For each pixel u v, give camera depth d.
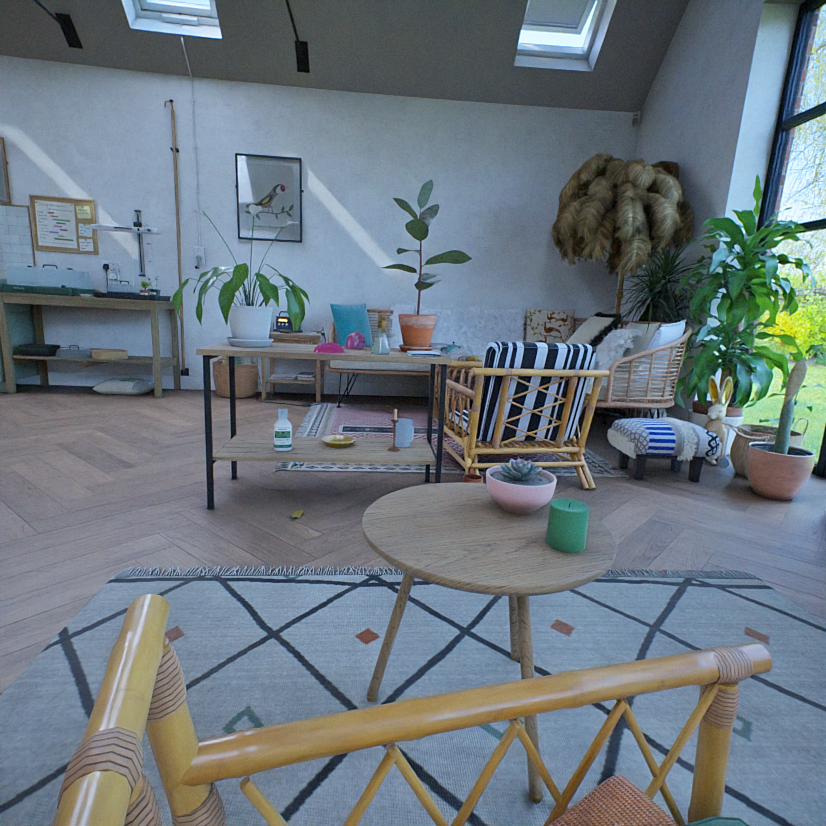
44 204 4.609
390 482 2.634
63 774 0.987
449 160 4.791
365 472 2.773
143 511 2.159
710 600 1.672
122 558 1.775
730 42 3.670
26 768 0.998
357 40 4.311
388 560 0.924
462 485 1.303
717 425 3.201
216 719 1.115
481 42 4.344
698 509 2.469
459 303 5.048
